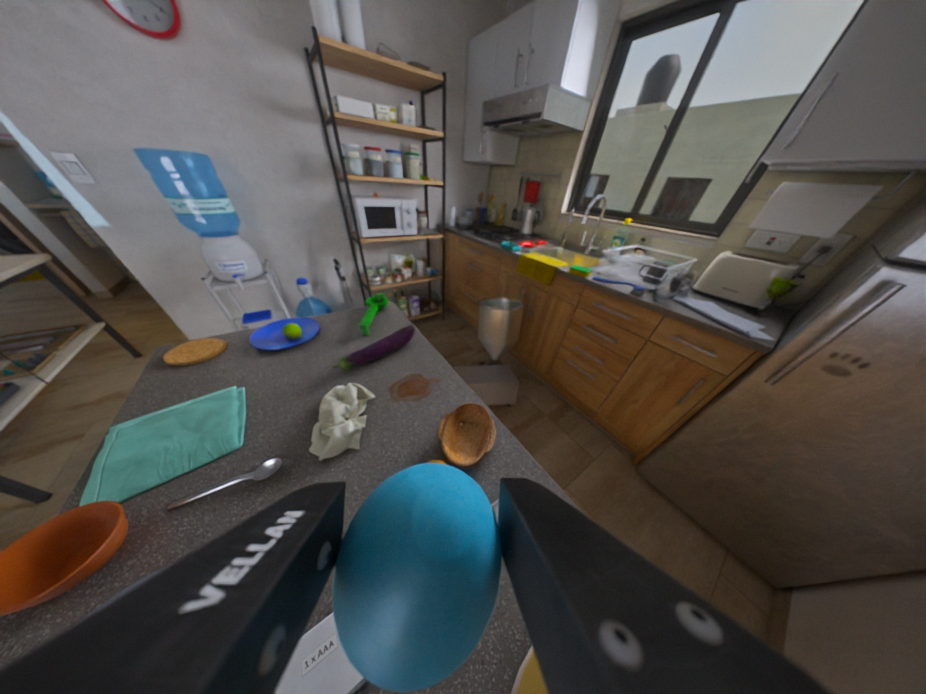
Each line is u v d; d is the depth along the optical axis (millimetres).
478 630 61
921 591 632
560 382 1614
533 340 1705
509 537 75
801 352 665
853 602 727
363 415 438
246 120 1305
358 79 1457
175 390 454
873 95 643
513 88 1439
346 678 194
